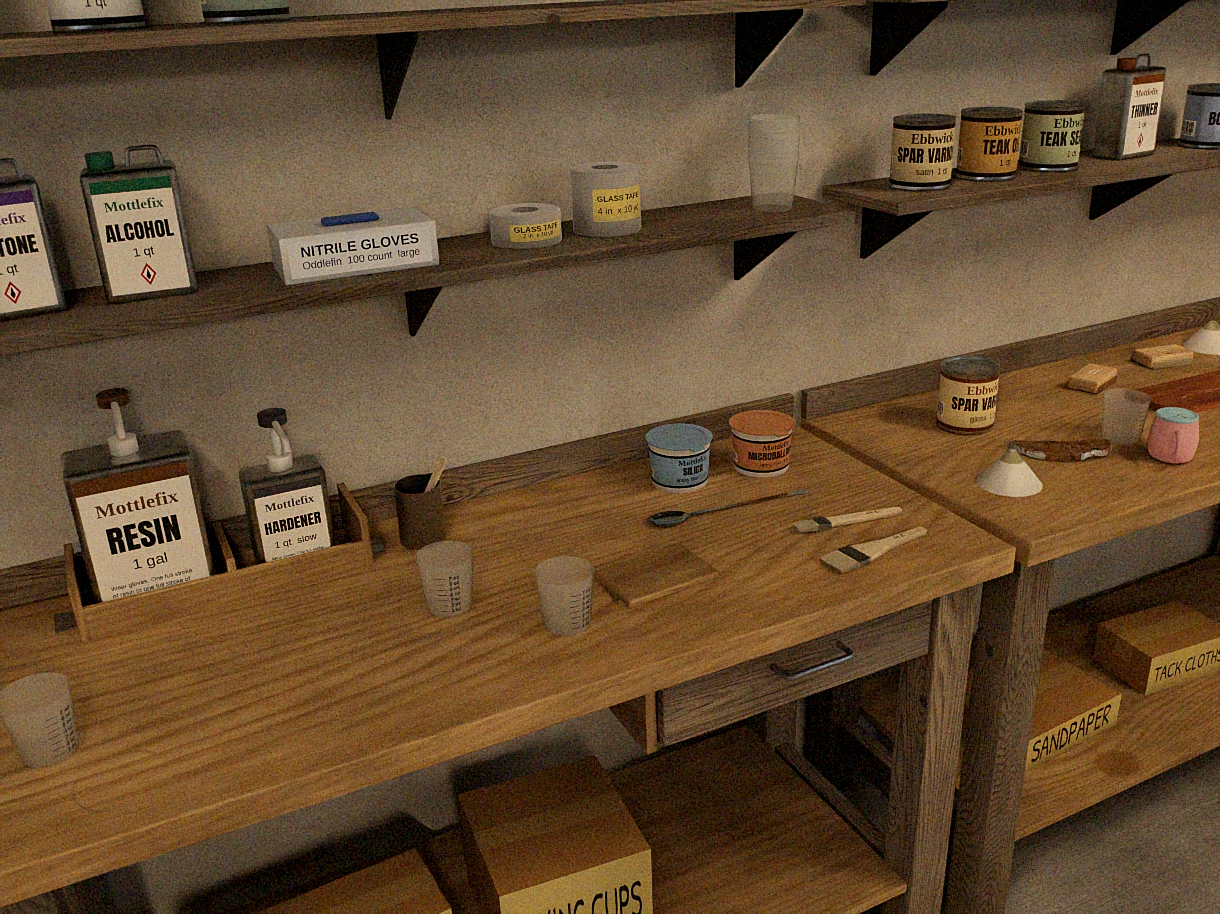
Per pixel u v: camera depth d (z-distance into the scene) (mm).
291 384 1762
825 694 2447
